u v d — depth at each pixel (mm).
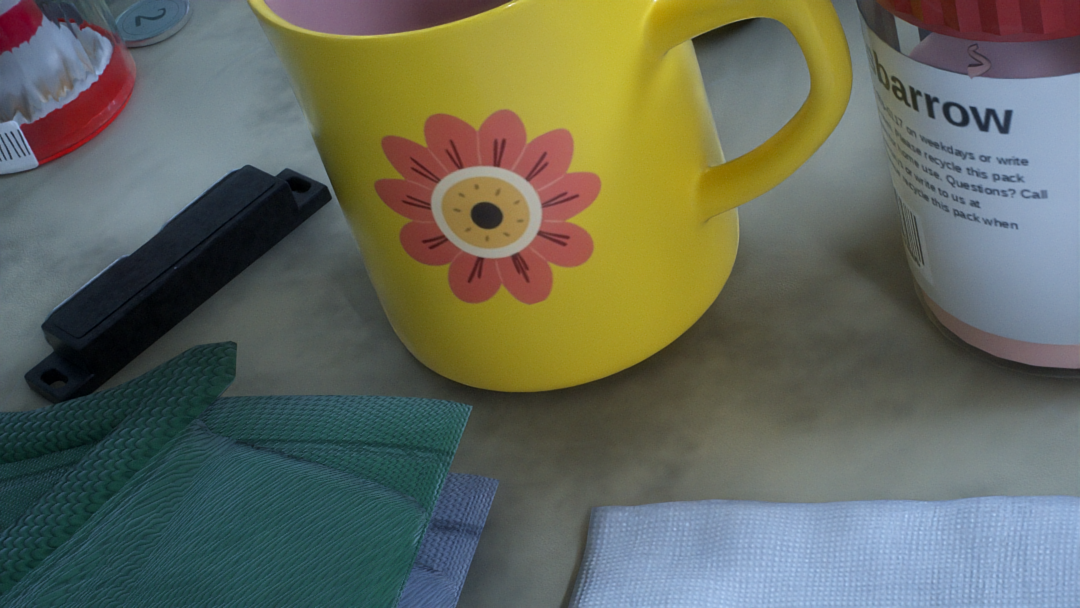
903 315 460
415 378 486
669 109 441
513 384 465
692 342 471
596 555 428
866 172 499
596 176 433
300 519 413
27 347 533
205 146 580
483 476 440
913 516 412
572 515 441
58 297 545
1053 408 429
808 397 449
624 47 423
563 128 423
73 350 509
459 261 443
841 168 502
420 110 416
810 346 460
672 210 450
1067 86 381
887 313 462
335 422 435
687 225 455
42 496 442
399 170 430
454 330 459
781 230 491
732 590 412
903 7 390
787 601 406
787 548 415
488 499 437
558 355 457
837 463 433
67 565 426
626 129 432
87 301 518
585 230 439
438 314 458
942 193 413
